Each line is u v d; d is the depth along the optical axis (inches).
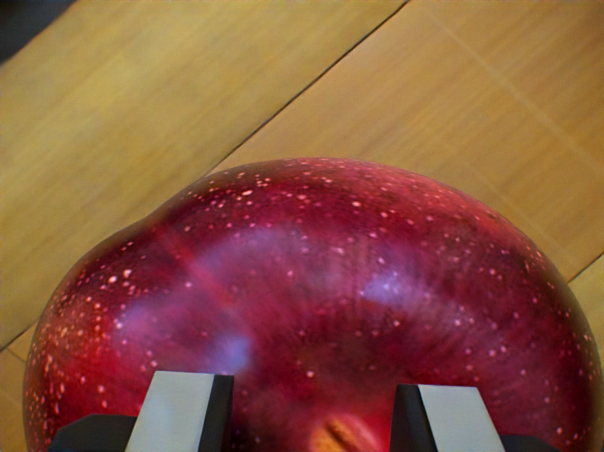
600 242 7.22
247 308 5.47
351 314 5.37
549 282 5.84
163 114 6.95
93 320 5.61
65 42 6.85
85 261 5.96
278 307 5.44
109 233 7.05
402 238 5.52
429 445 4.31
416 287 5.42
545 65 7.02
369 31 6.93
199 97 6.94
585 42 7.01
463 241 5.63
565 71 7.04
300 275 5.43
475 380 5.50
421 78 7.00
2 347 7.13
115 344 5.49
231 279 5.53
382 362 5.46
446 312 5.44
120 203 7.02
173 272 5.63
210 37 6.89
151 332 5.47
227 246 5.60
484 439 4.39
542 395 5.58
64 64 6.87
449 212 5.75
